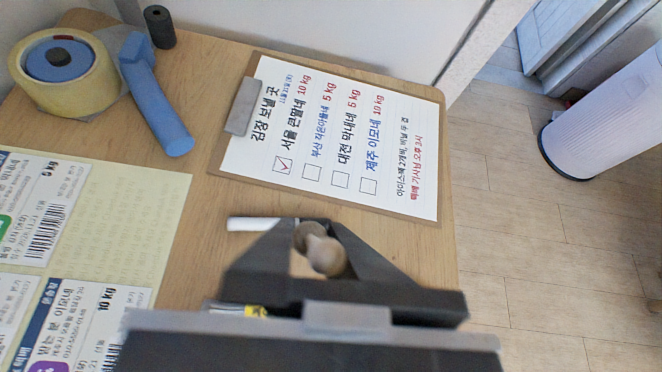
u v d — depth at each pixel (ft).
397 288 0.312
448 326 0.329
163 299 1.167
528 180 4.911
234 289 0.302
